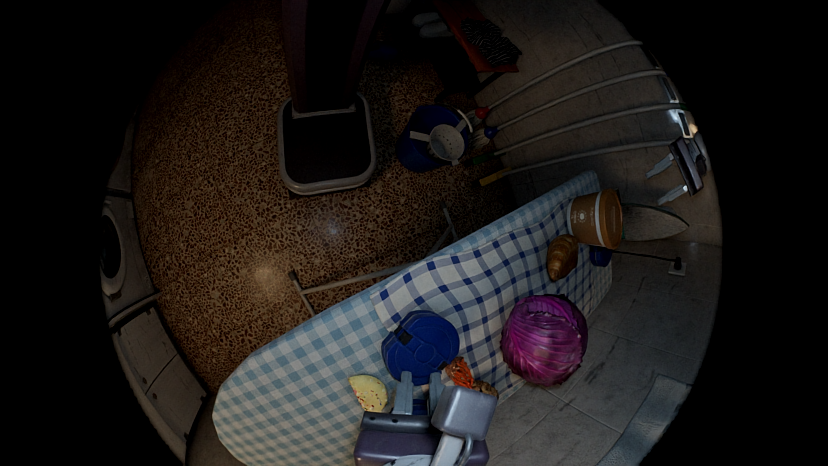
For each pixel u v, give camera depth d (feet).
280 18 2.674
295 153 2.627
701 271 1.070
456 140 3.364
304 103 2.303
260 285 3.304
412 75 3.855
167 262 2.591
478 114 3.731
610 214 1.172
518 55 2.849
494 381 1.338
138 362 1.243
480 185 4.554
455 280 1.154
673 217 1.127
